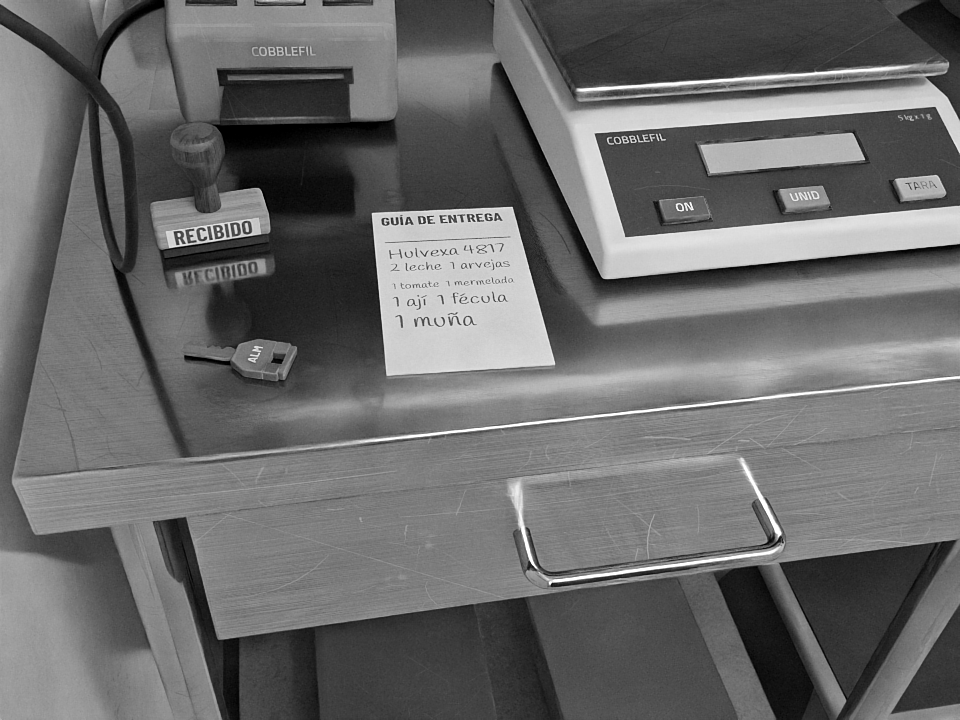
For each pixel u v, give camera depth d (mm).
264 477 465
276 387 486
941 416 529
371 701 983
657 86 574
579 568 532
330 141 655
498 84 721
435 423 472
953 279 570
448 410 479
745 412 498
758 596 1480
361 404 479
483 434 473
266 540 515
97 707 674
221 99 636
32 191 637
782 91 612
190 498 465
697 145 573
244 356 494
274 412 473
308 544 524
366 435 465
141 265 551
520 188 623
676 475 542
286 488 473
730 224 549
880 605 1180
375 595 566
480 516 535
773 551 544
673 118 584
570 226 595
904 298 556
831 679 1110
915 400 516
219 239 557
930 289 563
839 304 550
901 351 523
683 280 560
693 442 506
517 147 659
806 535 606
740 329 531
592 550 576
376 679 1000
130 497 458
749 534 594
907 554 1236
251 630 567
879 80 626
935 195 570
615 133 573
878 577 1209
